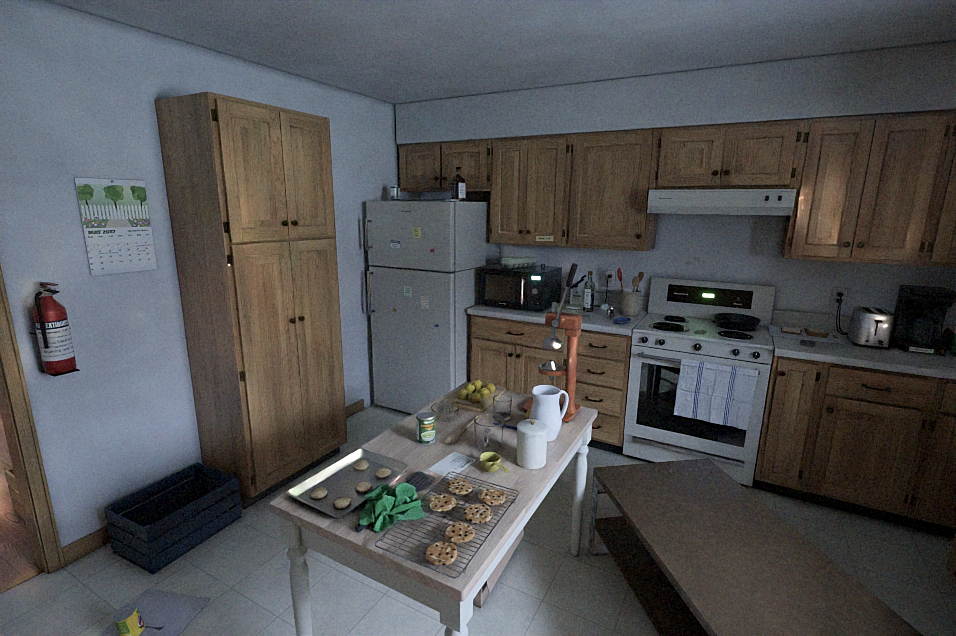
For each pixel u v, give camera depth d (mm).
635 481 2136
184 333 2554
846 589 1542
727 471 2845
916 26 2068
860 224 2529
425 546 1278
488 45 2378
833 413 2509
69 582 2095
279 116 2408
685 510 1935
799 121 2587
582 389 3173
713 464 2286
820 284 2934
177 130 2254
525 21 2064
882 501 2478
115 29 2128
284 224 2477
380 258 3582
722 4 1869
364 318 3792
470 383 2413
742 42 2293
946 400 2275
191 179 2273
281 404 2626
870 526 2529
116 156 2187
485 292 3520
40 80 1927
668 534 1792
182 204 2346
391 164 3862
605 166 3105
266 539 2377
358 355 3781
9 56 1840
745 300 3089
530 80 3030
